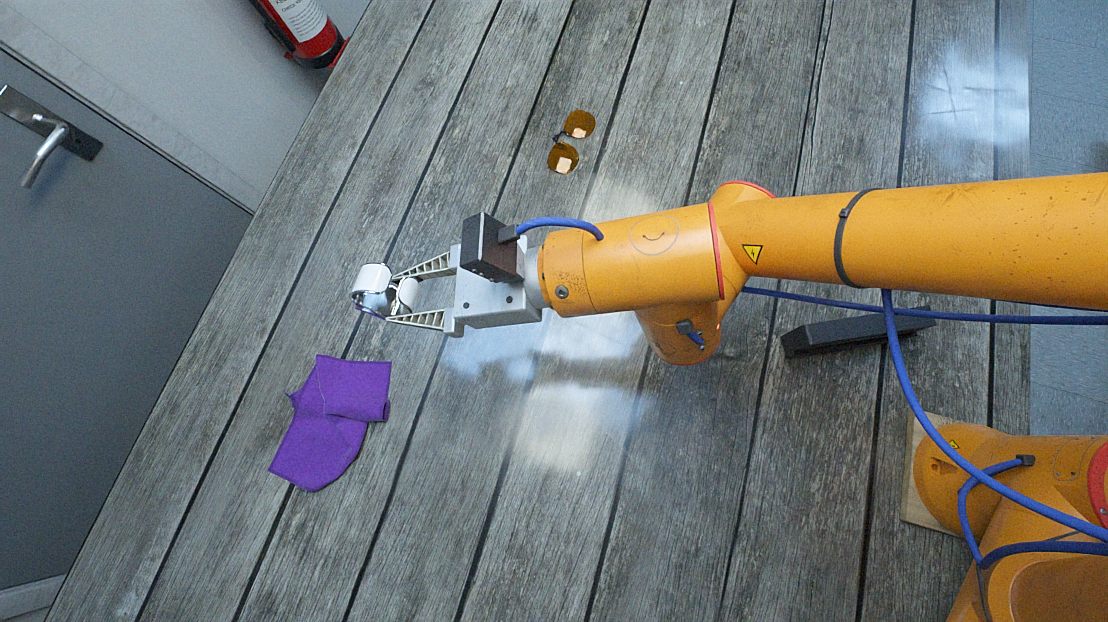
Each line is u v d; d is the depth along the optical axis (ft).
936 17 2.738
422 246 2.519
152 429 2.316
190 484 2.217
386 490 2.142
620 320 2.308
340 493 2.153
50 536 3.003
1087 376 4.668
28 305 2.550
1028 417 2.028
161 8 2.753
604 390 2.208
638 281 1.111
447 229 2.540
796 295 1.509
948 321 2.184
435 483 2.135
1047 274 0.781
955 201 0.902
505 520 2.064
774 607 1.884
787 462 2.050
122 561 2.129
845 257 1.086
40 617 3.072
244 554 2.100
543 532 2.038
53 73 2.338
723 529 1.987
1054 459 1.423
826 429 2.079
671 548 1.980
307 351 2.382
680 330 1.241
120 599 2.078
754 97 2.655
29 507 2.835
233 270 2.563
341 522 2.113
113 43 2.575
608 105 2.714
